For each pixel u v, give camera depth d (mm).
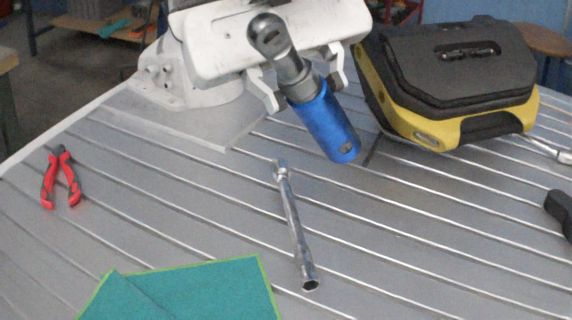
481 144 810
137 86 884
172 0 483
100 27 2735
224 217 644
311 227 636
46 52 2876
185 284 548
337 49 500
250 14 471
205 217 642
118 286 524
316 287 548
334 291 551
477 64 726
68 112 2261
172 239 608
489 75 722
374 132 826
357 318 521
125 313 495
